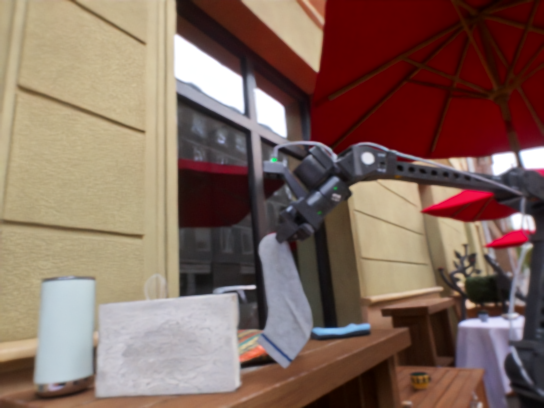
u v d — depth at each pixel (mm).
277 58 2591
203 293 3652
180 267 3485
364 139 2493
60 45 1080
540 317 709
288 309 657
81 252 997
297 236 696
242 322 3507
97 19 1222
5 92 930
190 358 617
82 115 1090
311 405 1334
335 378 791
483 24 1836
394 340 1148
